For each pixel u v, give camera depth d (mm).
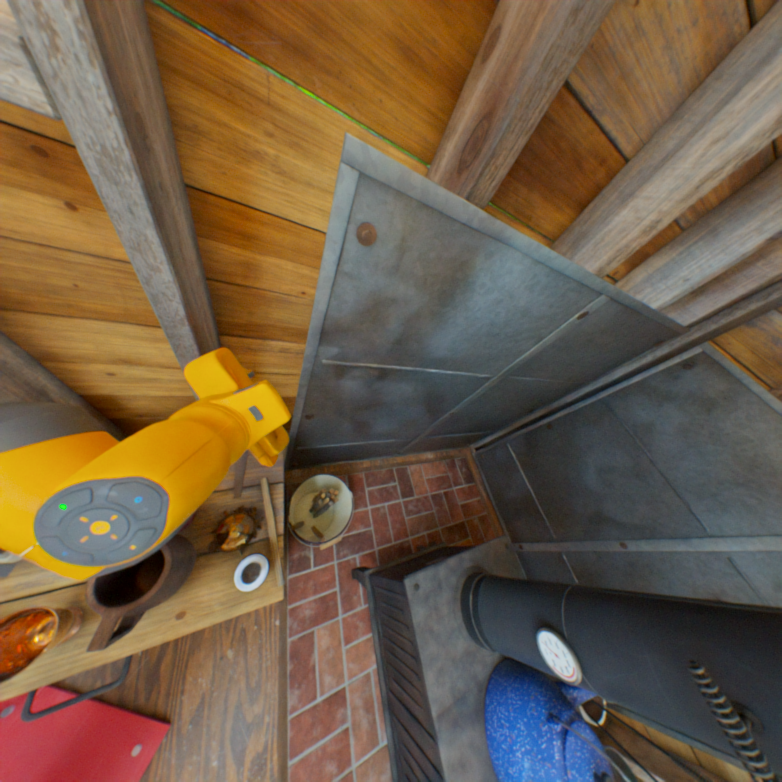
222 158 338
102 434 227
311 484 1078
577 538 1143
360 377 600
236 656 814
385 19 273
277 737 759
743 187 569
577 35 224
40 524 147
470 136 315
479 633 583
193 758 682
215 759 695
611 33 321
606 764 449
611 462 1037
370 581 896
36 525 147
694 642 300
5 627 368
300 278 518
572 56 234
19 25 164
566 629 419
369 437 1033
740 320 812
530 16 243
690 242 640
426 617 599
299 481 1195
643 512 944
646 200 440
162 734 676
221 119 308
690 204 414
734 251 578
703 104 384
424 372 653
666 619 332
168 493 173
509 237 354
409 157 385
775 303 756
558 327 611
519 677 550
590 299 540
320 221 433
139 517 162
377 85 313
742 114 351
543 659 448
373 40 283
